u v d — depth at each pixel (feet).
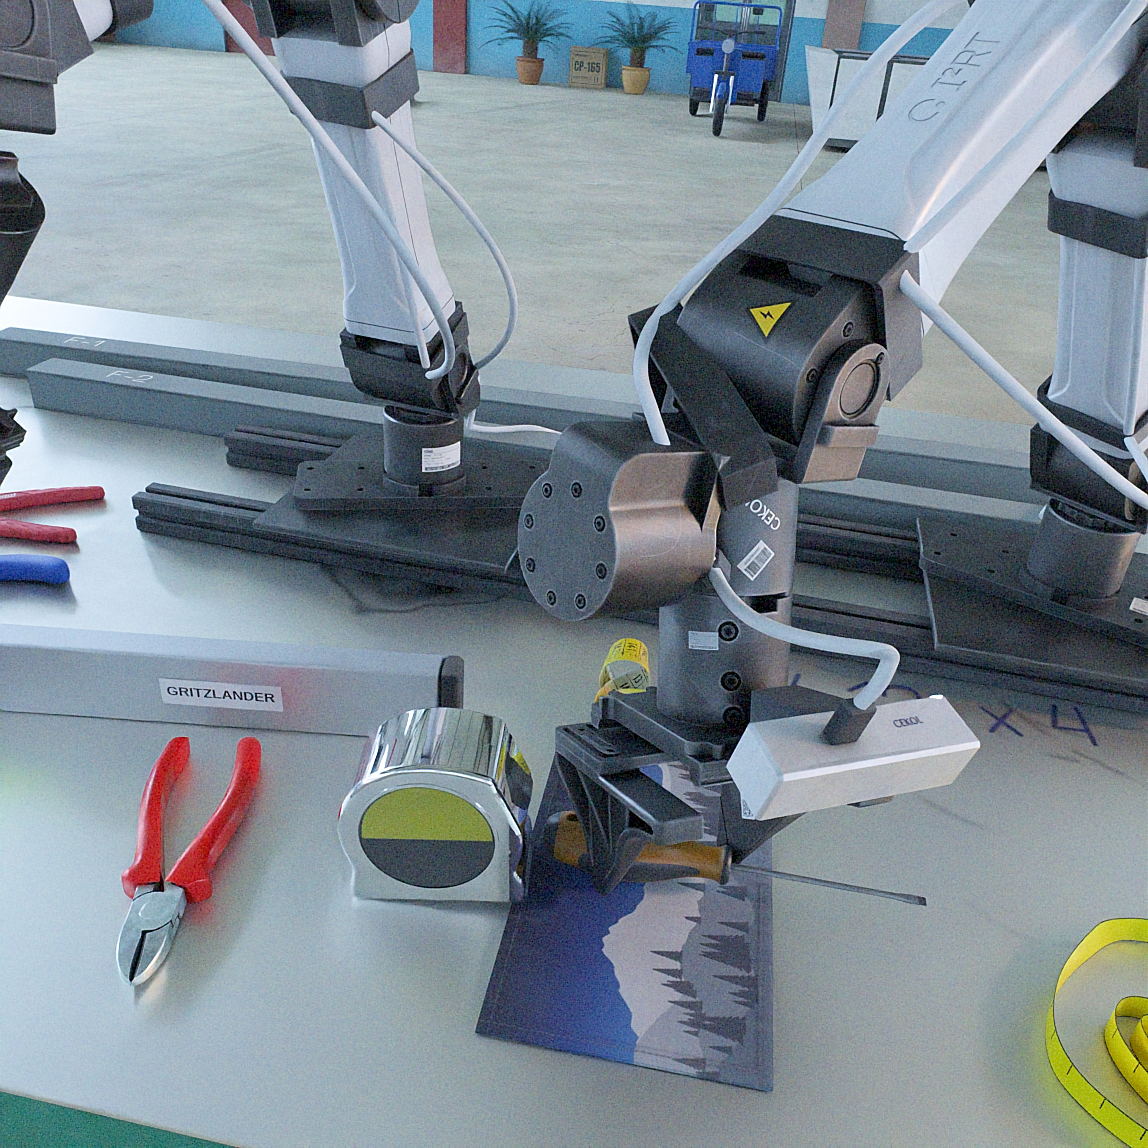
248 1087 1.305
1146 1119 1.354
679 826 1.240
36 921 1.507
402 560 2.442
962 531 2.558
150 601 2.288
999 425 3.717
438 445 2.467
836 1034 1.434
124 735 1.884
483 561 2.316
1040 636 2.198
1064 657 2.131
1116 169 1.579
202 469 2.913
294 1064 1.337
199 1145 1.282
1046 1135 1.324
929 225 1.147
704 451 1.199
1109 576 2.222
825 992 1.495
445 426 2.453
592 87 51.800
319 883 1.608
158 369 3.352
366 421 2.980
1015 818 1.856
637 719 1.416
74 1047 1.336
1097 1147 1.315
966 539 2.519
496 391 3.279
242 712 1.901
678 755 1.315
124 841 1.656
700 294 1.291
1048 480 2.168
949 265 1.298
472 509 2.545
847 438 1.214
